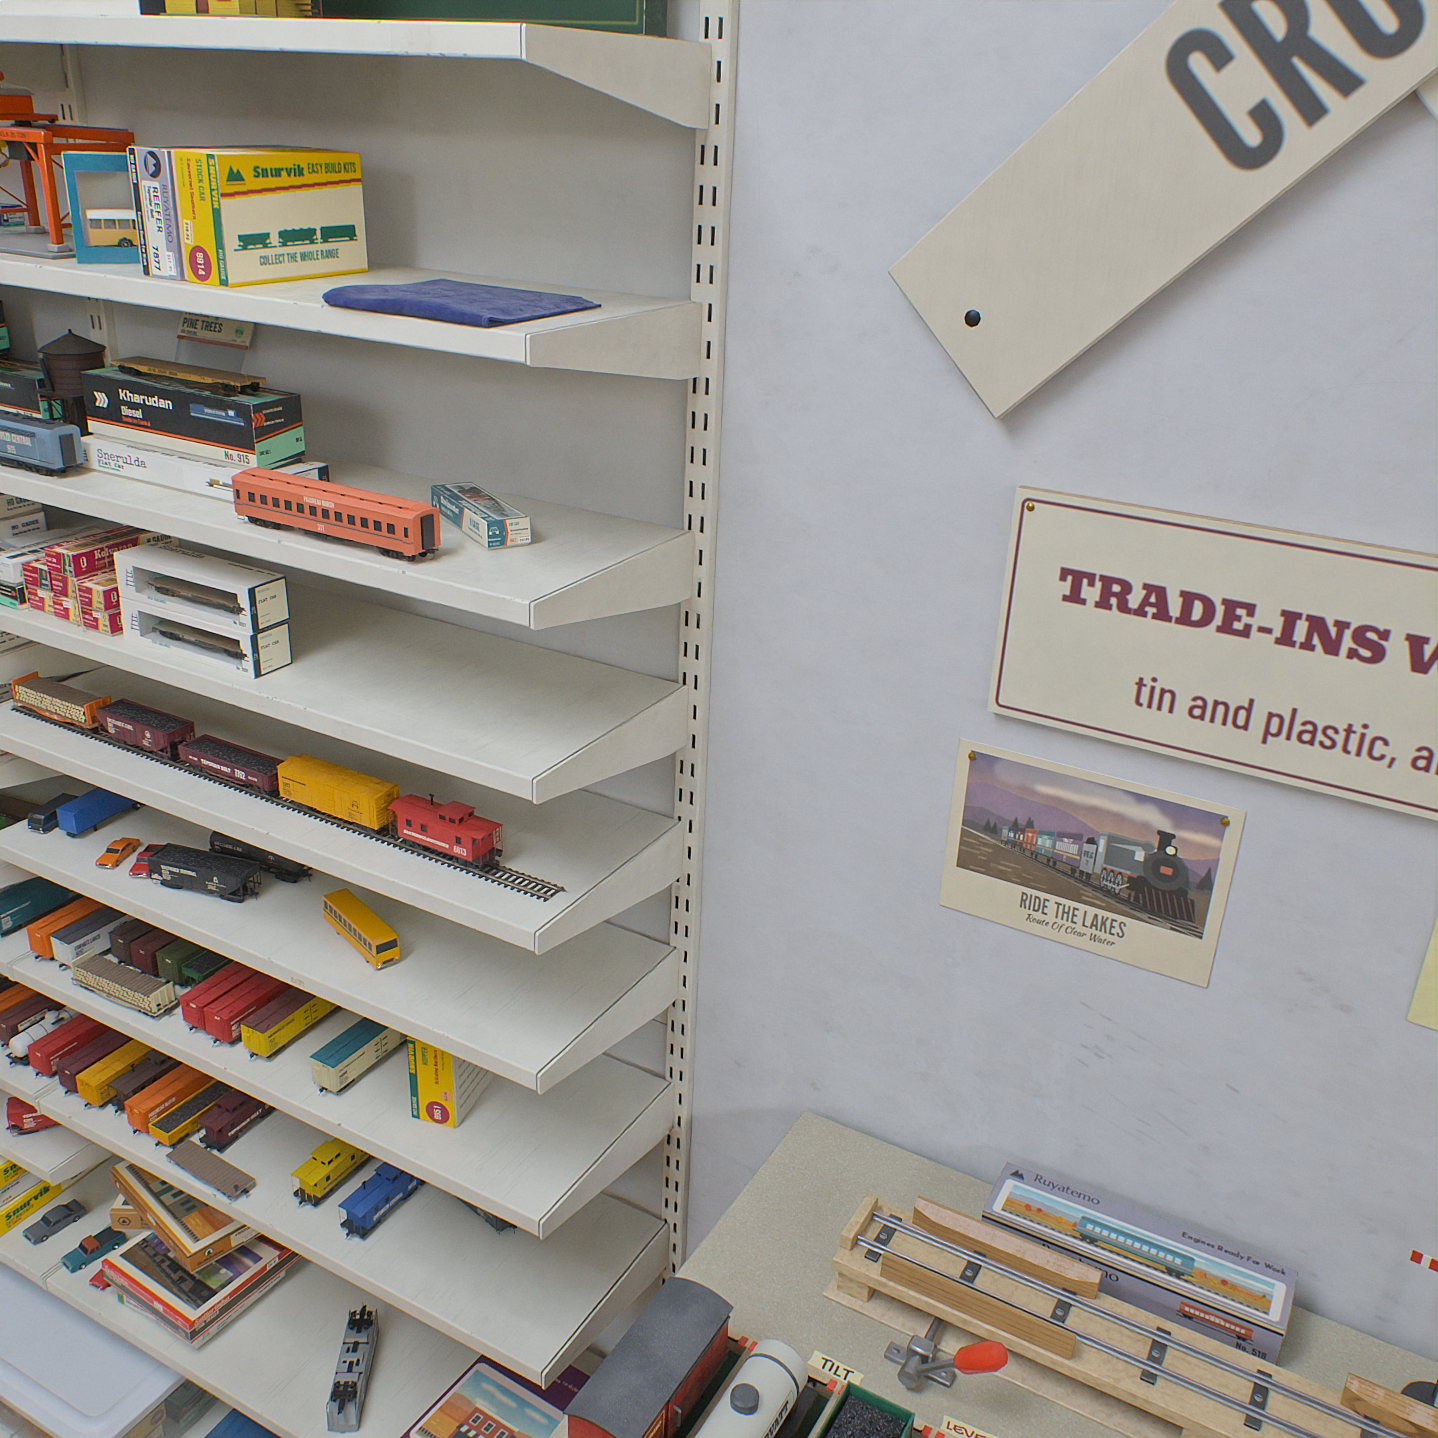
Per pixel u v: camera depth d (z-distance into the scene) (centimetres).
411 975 142.2
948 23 104.9
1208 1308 120.3
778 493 125.8
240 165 114.9
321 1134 176.1
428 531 116.7
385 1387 174.6
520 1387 169.5
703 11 112.5
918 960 135.7
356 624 147.7
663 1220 165.2
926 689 125.1
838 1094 146.8
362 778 137.3
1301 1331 123.3
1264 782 112.7
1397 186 94.2
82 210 128.8
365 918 145.2
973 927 131.3
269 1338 180.6
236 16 107.5
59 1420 177.0
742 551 129.8
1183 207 99.0
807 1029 145.8
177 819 169.9
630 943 149.3
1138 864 120.5
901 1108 143.2
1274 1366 114.4
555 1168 143.0
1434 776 104.8
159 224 118.1
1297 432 102.5
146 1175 188.0
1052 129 101.5
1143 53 96.9
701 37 113.3
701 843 143.8
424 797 144.9
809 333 119.0
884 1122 144.9
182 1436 191.0
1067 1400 115.2
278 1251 185.5
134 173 117.6
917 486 118.9
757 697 134.6
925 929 134.1
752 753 137.2
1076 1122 133.0
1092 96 99.5
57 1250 192.6
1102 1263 124.1
